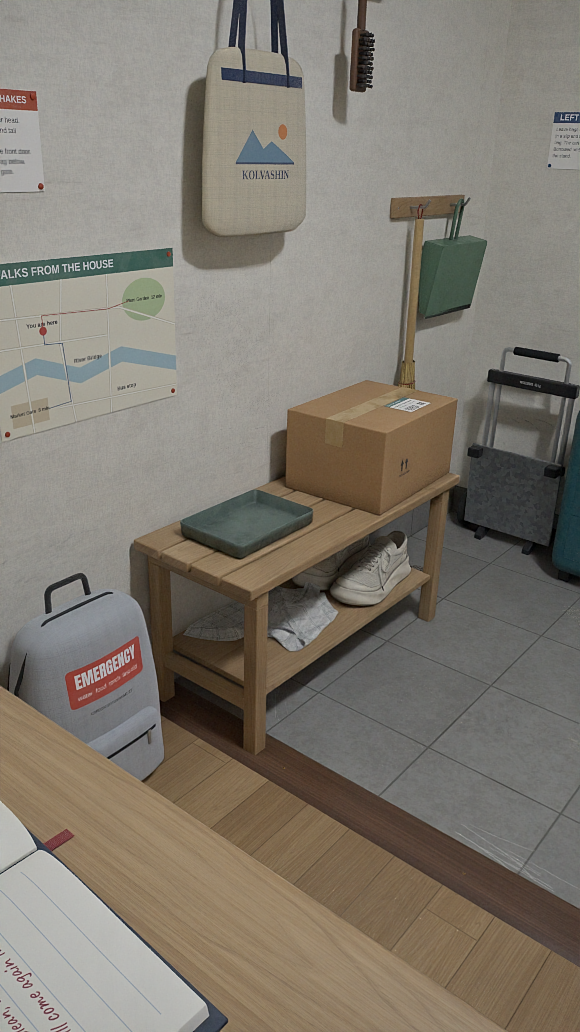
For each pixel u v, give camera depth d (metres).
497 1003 1.260
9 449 1.455
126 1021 0.386
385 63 1.969
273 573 1.618
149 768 1.633
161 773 1.699
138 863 0.483
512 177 2.481
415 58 2.056
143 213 1.537
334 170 1.934
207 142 1.516
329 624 1.972
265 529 1.795
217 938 0.439
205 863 0.484
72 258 1.443
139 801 0.528
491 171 2.515
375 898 1.430
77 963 0.411
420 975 0.423
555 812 1.628
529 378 2.522
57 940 0.422
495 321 2.655
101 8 1.354
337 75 1.849
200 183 1.625
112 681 1.516
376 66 1.946
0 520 1.482
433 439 2.012
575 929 1.379
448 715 1.899
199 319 1.728
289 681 2.002
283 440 2.076
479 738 1.827
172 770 1.708
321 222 1.950
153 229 1.566
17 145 1.306
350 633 1.953
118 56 1.403
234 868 0.482
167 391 1.712
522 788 1.687
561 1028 1.226
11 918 0.433
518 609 2.348
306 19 1.724
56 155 1.365
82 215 1.436
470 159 2.399
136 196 1.514
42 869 0.463
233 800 1.634
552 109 2.351
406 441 1.893
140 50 1.434
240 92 1.527
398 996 0.412
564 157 2.368
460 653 2.134
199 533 1.713
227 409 1.877
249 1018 0.399
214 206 1.564
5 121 1.279
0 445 1.438
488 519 2.739
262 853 1.514
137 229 1.537
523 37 2.341
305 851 1.521
